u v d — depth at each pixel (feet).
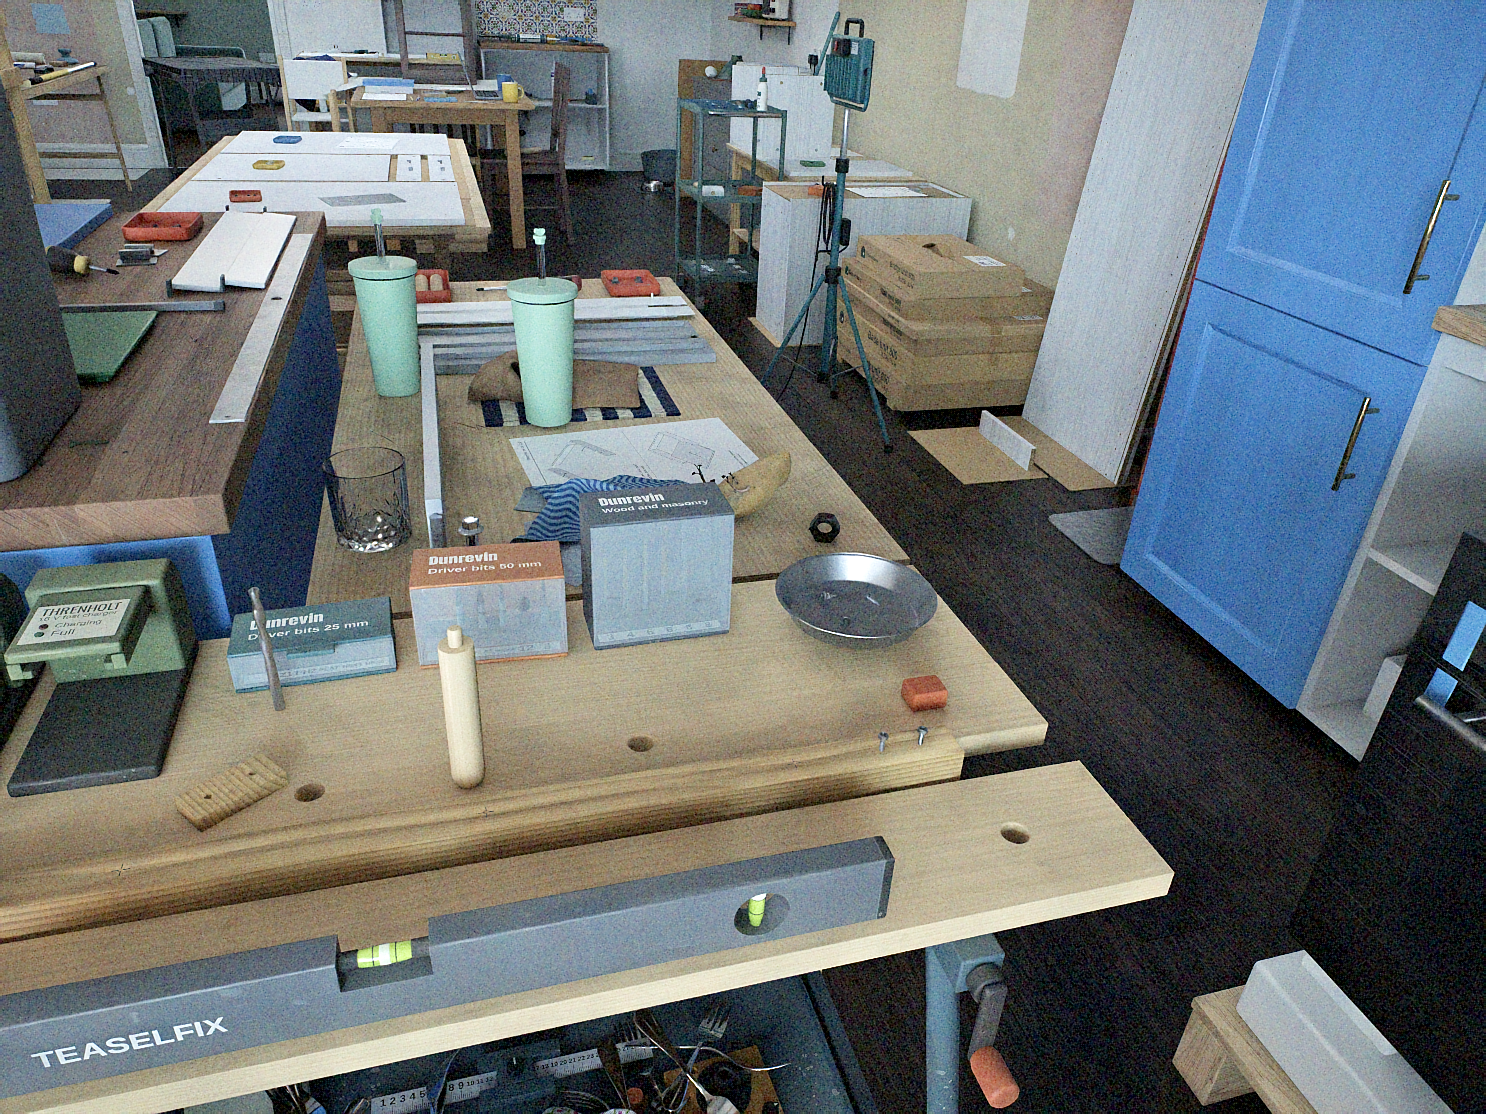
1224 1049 4.408
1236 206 6.826
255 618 2.485
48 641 2.308
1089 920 5.498
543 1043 3.718
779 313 14.201
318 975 1.764
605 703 2.717
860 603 3.153
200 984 1.718
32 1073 1.692
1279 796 6.451
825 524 3.844
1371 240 5.897
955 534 9.420
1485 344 5.232
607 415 4.674
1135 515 8.169
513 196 18.140
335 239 9.907
